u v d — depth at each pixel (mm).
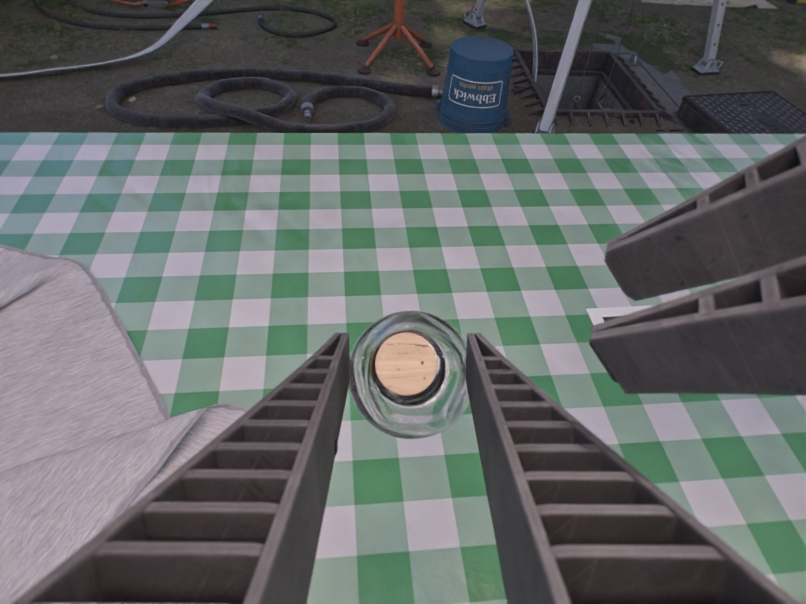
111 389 382
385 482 348
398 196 558
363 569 312
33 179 543
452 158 613
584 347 434
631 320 102
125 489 324
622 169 618
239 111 2258
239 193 547
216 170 571
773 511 349
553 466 102
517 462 97
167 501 90
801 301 80
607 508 85
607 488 93
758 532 339
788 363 87
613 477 93
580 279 489
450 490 347
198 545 77
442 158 612
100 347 406
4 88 2456
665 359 99
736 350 90
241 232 506
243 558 75
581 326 450
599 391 406
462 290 470
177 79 2550
